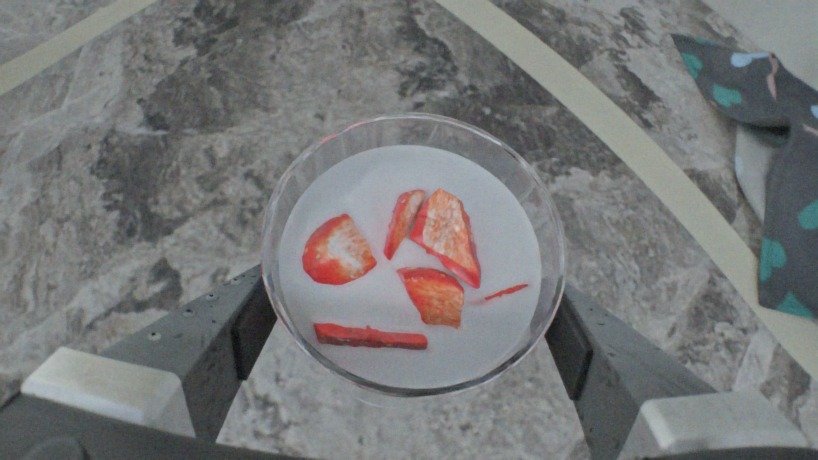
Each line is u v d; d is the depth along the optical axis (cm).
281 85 27.0
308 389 19.9
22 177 23.4
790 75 31.6
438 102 27.1
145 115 25.7
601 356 7.8
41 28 29.3
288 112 26.1
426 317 10.5
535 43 30.0
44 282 20.8
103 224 22.5
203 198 23.5
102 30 29.1
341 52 28.4
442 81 27.8
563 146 26.4
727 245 24.4
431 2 31.2
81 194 23.2
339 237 11.0
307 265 10.8
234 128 25.5
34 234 21.9
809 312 21.8
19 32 29.0
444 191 11.4
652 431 5.4
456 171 12.3
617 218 24.6
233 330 8.3
